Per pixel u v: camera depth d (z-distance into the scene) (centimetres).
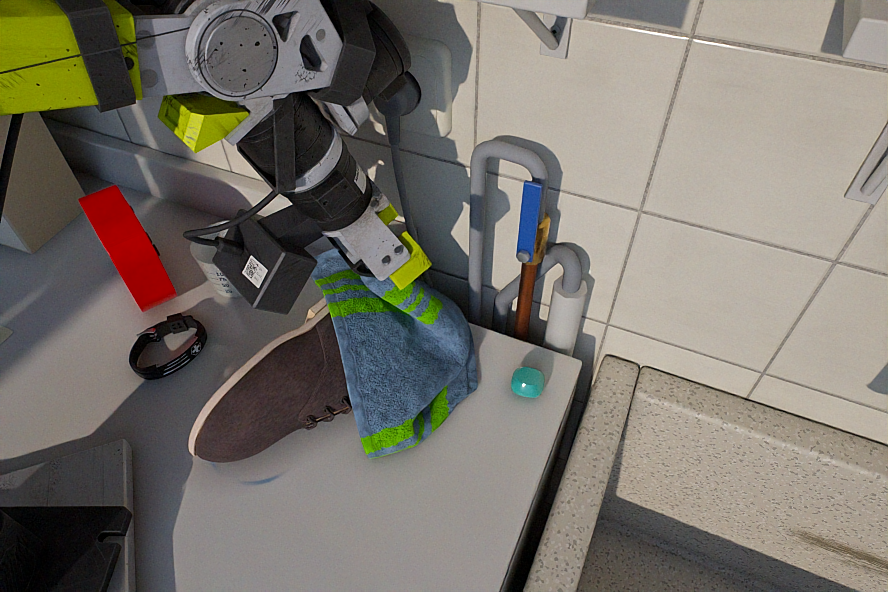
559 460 86.2
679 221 50.9
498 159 54.2
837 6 36.2
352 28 35.0
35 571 44.7
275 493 51.6
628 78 44.3
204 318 64.3
